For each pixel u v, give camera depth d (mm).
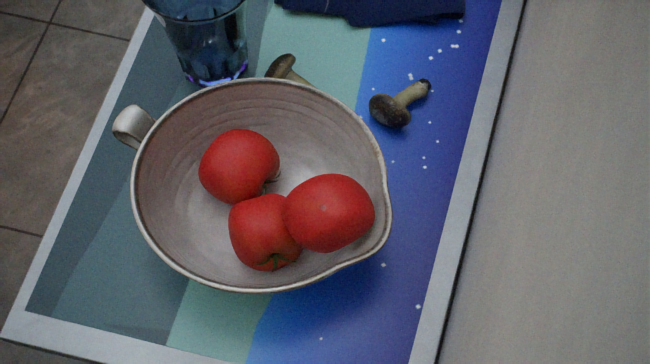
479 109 778
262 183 687
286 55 762
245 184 675
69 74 1943
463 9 802
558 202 360
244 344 694
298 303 707
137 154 655
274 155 690
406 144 763
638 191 242
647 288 209
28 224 1805
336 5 808
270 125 722
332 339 696
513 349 369
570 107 398
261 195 729
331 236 617
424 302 709
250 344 694
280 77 757
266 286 623
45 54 1962
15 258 1776
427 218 737
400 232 732
